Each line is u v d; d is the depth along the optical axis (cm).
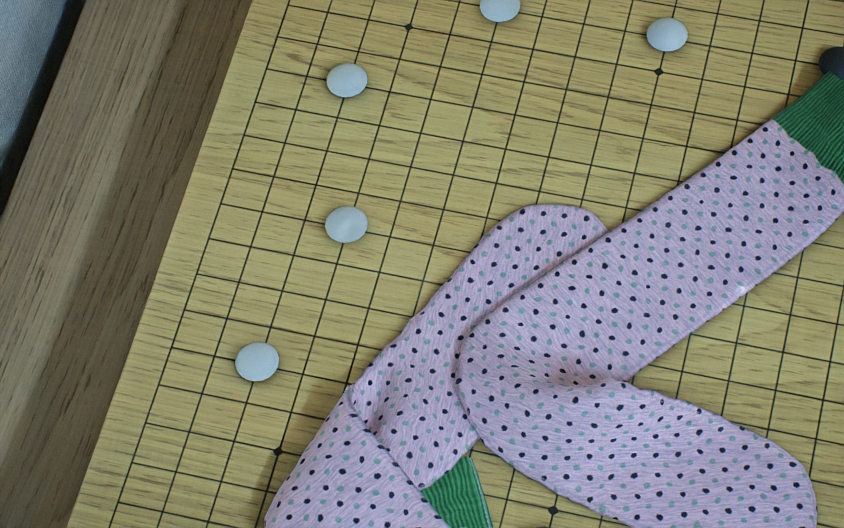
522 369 113.0
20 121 134.5
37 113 137.0
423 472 111.0
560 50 125.0
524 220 119.0
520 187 120.8
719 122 122.2
